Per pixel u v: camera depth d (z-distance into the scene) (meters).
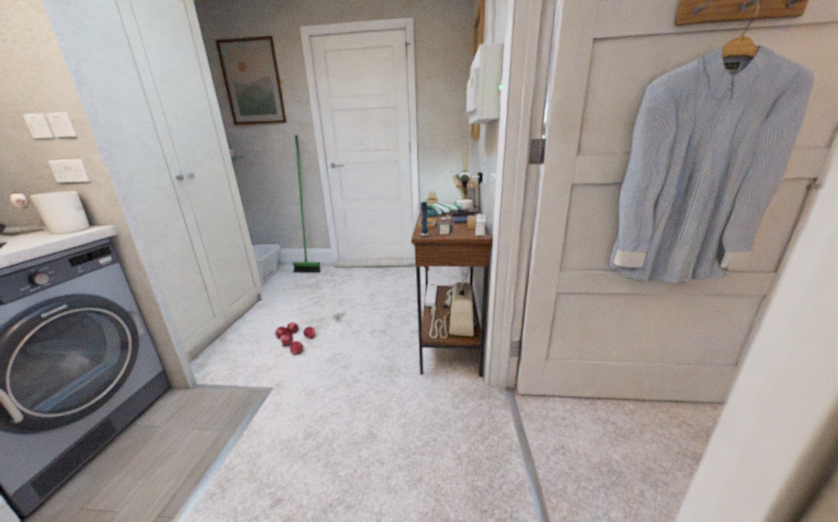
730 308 1.230
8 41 1.072
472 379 1.595
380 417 1.397
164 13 1.614
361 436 1.311
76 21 1.226
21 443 1.037
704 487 0.260
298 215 3.064
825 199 0.179
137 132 1.470
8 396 0.951
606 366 1.375
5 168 1.252
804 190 1.053
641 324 1.294
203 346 1.914
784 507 0.199
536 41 0.997
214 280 1.954
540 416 1.370
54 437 1.125
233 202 2.144
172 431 1.366
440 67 2.482
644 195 1.046
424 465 1.183
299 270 2.977
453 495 1.080
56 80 1.105
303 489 1.118
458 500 1.064
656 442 1.235
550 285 1.260
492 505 1.046
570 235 1.186
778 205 1.078
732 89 0.924
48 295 1.109
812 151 1.002
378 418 1.393
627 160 1.064
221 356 1.850
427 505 1.054
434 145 2.702
